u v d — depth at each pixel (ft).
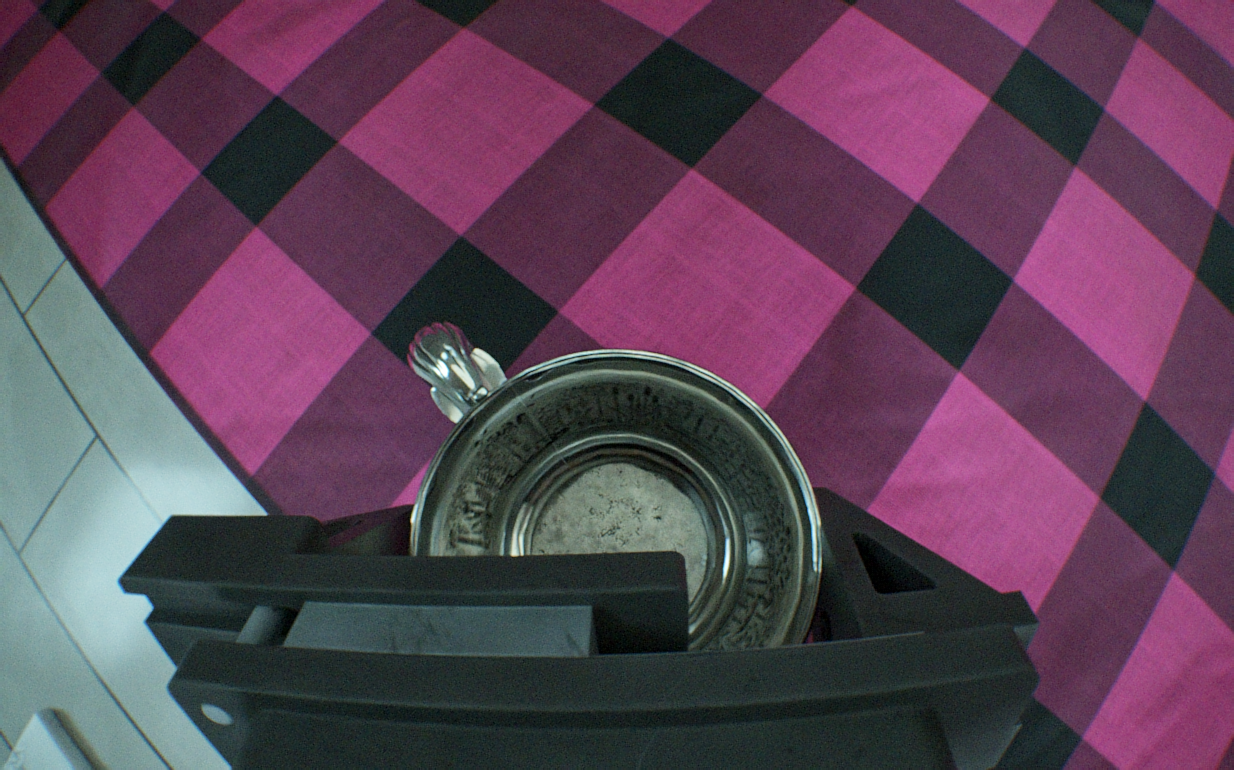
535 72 0.730
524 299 0.665
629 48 0.735
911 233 0.675
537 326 0.658
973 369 0.640
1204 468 0.608
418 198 0.695
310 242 0.687
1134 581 0.584
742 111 0.712
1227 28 0.767
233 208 0.702
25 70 0.791
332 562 0.270
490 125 0.714
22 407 0.658
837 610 0.360
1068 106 0.717
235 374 0.655
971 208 0.681
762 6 0.750
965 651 0.202
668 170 0.695
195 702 0.217
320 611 0.255
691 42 0.736
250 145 0.722
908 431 0.627
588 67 0.730
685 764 0.191
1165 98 0.725
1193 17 0.768
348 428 0.639
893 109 0.712
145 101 0.751
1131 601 0.580
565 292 0.665
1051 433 0.623
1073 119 0.712
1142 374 0.635
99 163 0.731
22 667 0.585
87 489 0.633
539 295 0.665
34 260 0.705
